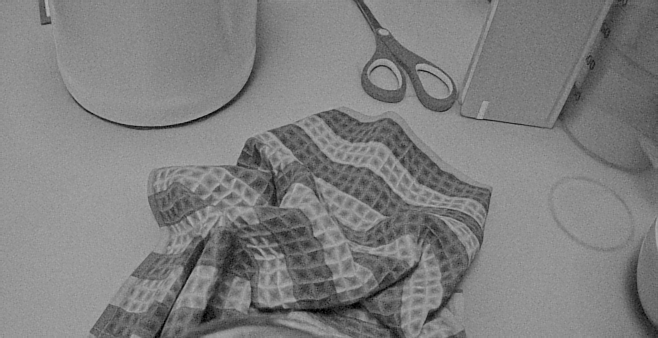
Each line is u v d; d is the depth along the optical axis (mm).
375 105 484
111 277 354
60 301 338
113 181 402
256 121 456
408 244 350
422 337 334
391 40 532
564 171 463
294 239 317
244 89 478
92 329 327
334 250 317
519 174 454
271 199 377
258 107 466
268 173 371
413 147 430
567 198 444
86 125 432
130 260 364
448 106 487
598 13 410
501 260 398
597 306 382
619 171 472
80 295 343
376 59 511
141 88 404
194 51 396
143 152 422
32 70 465
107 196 393
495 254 401
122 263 361
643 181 468
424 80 514
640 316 380
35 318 329
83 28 375
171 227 369
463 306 357
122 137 429
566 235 420
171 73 400
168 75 401
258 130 450
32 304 334
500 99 472
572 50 435
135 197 395
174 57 392
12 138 415
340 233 321
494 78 458
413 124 475
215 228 318
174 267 316
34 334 322
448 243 351
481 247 404
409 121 477
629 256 414
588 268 402
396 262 337
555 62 444
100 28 370
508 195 438
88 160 411
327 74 502
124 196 395
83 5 361
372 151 414
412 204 410
